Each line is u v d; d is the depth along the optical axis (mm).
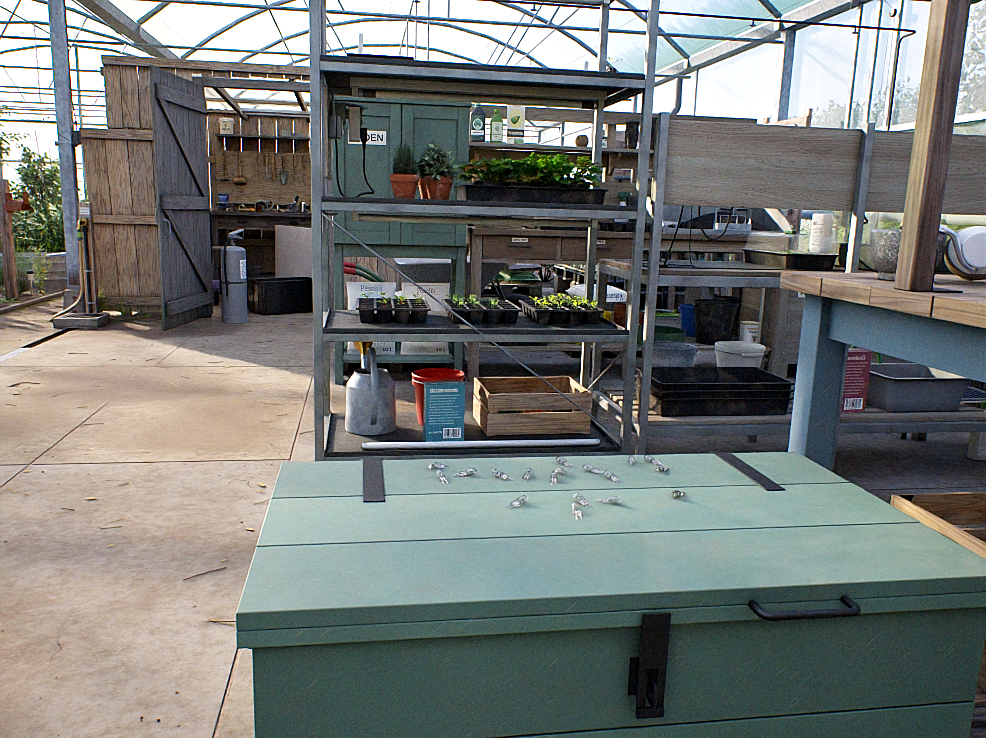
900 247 1298
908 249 1279
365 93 2719
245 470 2981
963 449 3545
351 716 908
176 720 1540
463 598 894
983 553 1317
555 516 1141
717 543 1064
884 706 1023
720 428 2873
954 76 1217
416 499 1191
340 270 4326
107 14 7147
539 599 900
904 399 3089
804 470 1383
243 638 854
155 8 7928
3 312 6686
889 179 2817
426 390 2819
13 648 1767
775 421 2937
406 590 908
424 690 916
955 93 1223
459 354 4523
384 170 4244
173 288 5974
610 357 5525
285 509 1137
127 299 6676
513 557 1003
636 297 2725
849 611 928
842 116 24757
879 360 3473
